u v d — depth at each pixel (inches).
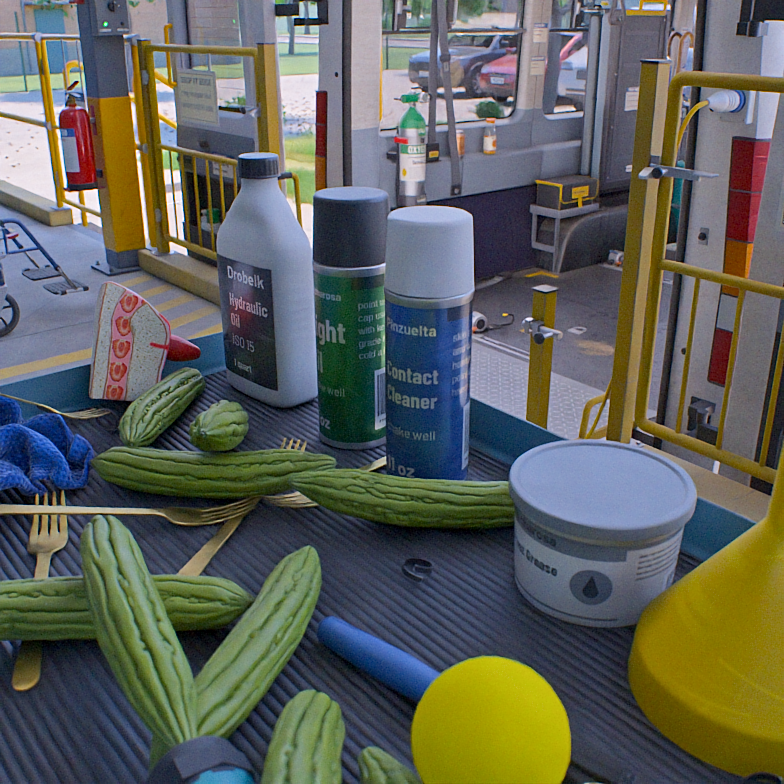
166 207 169.65
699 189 94.93
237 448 30.05
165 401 30.53
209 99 144.92
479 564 23.73
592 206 176.19
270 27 139.98
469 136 164.59
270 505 26.59
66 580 20.75
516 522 22.12
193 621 20.50
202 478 26.26
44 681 19.51
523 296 161.13
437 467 26.61
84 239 203.02
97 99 163.88
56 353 134.97
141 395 30.43
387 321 25.67
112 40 161.88
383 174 151.98
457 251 24.33
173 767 15.05
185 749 15.39
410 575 22.96
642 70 81.95
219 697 17.48
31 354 134.62
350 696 19.14
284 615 19.66
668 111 81.35
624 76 171.79
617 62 169.27
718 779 16.94
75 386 32.94
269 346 32.01
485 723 14.42
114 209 171.85
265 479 25.96
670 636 18.35
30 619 19.96
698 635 17.80
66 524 25.34
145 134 169.70
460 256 24.45
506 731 14.35
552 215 172.04
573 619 21.30
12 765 17.27
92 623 20.25
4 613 19.85
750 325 87.55
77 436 28.04
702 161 93.81
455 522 24.82
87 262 184.20
